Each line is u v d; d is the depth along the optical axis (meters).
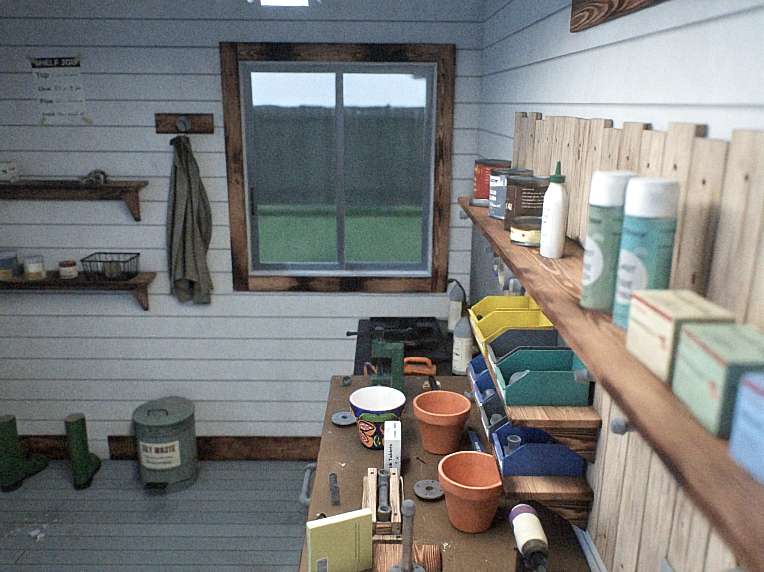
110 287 3.155
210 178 3.032
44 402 3.340
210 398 3.337
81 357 3.273
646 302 0.752
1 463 3.088
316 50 2.862
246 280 3.147
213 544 2.776
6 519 2.930
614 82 1.262
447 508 1.508
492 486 1.420
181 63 2.893
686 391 0.657
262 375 3.304
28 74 2.904
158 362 3.282
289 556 2.707
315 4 2.829
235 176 3.011
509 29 2.285
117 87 2.920
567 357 1.405
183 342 3.253
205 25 2.851
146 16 2.840
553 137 1.627
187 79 2.912
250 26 2.852
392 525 1.441
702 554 0.871
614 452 1.196
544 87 1.796
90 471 3.208
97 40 2.866
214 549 2.745
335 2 2.827
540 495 1.301
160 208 3.069
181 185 2.934
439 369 2.588
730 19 0.846
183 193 2.939
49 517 2.946
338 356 3.277
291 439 3.387
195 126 2.950
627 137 1.142
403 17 2.845
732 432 0.593
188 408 3.161
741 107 0.819
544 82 1.796
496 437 1.439
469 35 2.866
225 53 2.864
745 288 0.773
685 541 0.919
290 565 2.654
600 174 0.906
